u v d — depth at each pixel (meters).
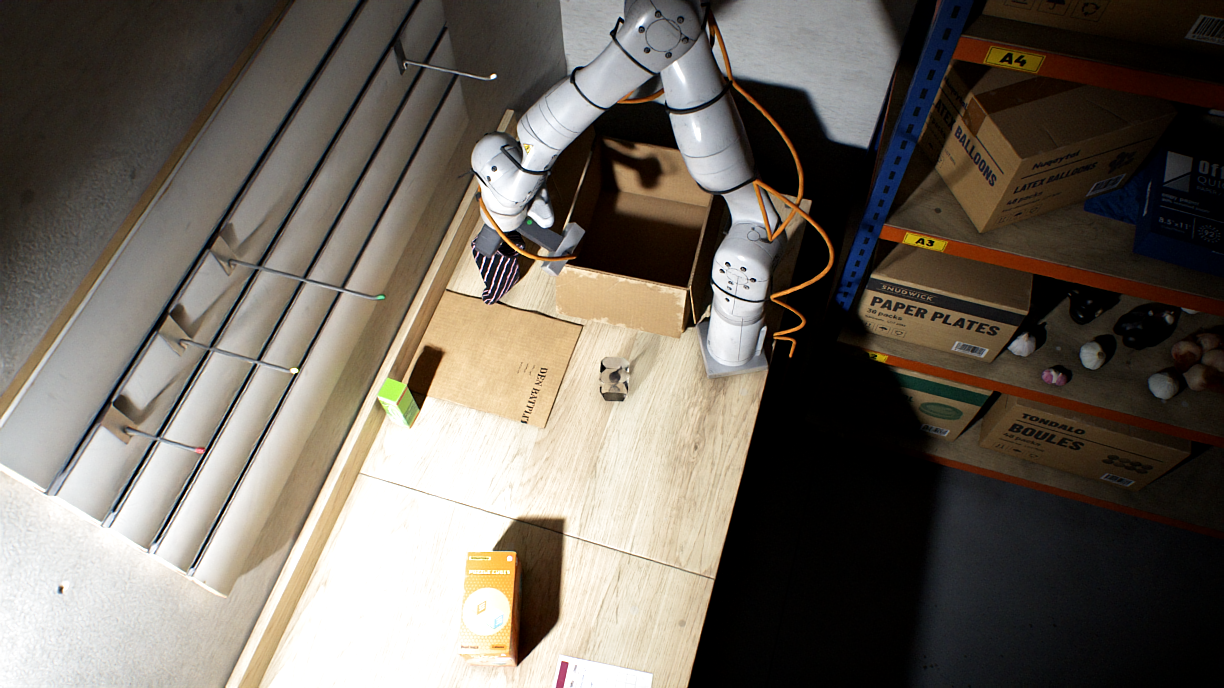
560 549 1.462
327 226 1.222
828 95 2.002
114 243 0.862
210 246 0.986
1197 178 1.591
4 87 0.713
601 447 1.546
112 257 0.855
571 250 1.434
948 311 1.870
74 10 0.759
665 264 1.720
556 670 1.370
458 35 1.525
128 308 0.886
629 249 1.739
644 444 1.547
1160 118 1.482
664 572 1.439
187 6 0.886
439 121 1.492
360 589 1.438
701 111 1.156
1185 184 1.585
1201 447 2.345
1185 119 1.739
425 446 1.555
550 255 1.431
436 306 1.686
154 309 0.924
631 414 1.575
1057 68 1.249
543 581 1.437
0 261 0.751
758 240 1.323
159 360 0.952
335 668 1.381
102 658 1.019
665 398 1.588
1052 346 2.003
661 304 1.555
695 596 1.420
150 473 0.986
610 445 1.547
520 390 1.597
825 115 2.056
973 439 2.371
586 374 1.615
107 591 0.997
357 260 1.339
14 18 0.706
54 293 0.816
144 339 0.920
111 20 0.799
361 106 1.229
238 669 1.316
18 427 0.790
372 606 1.425
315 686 1.369
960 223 1.634
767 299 1.387
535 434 1.561
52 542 0.894
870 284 1.875
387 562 1.458
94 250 0.849
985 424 2.349
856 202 2.209
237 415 1.125
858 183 2.205
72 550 0.925
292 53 1.043
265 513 1.259
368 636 1.403
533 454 1.543
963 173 1.608
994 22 1.262
